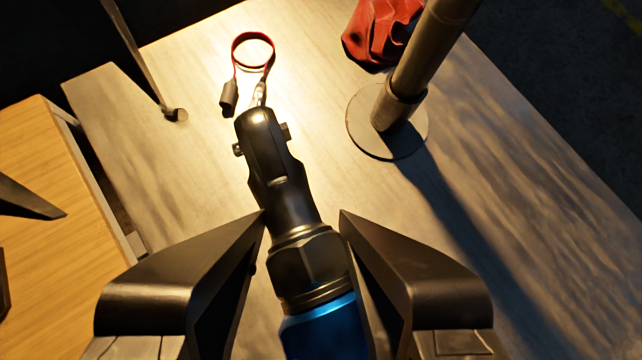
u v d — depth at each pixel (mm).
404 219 498
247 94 544
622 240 514
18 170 467
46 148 480
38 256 434
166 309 66
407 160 529
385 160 526
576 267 495
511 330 459
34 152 477
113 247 445
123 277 71
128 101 524
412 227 495
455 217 505
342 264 129
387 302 109
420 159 531
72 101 517
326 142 528
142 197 478
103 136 503
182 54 559
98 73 536
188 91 538
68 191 463
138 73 110
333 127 537
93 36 102
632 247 511
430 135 546
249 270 119
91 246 443
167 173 492
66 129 527
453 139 547
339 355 112
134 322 65
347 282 127
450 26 308
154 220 470
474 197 517
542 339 459
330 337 114
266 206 139
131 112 519
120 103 522
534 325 464
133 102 524
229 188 492
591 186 539
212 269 80
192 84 542
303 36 589
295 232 132
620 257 505
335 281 124
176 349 64
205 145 511
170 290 68
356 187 508
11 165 469
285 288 126
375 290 112
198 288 72
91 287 427
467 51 607
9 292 418
